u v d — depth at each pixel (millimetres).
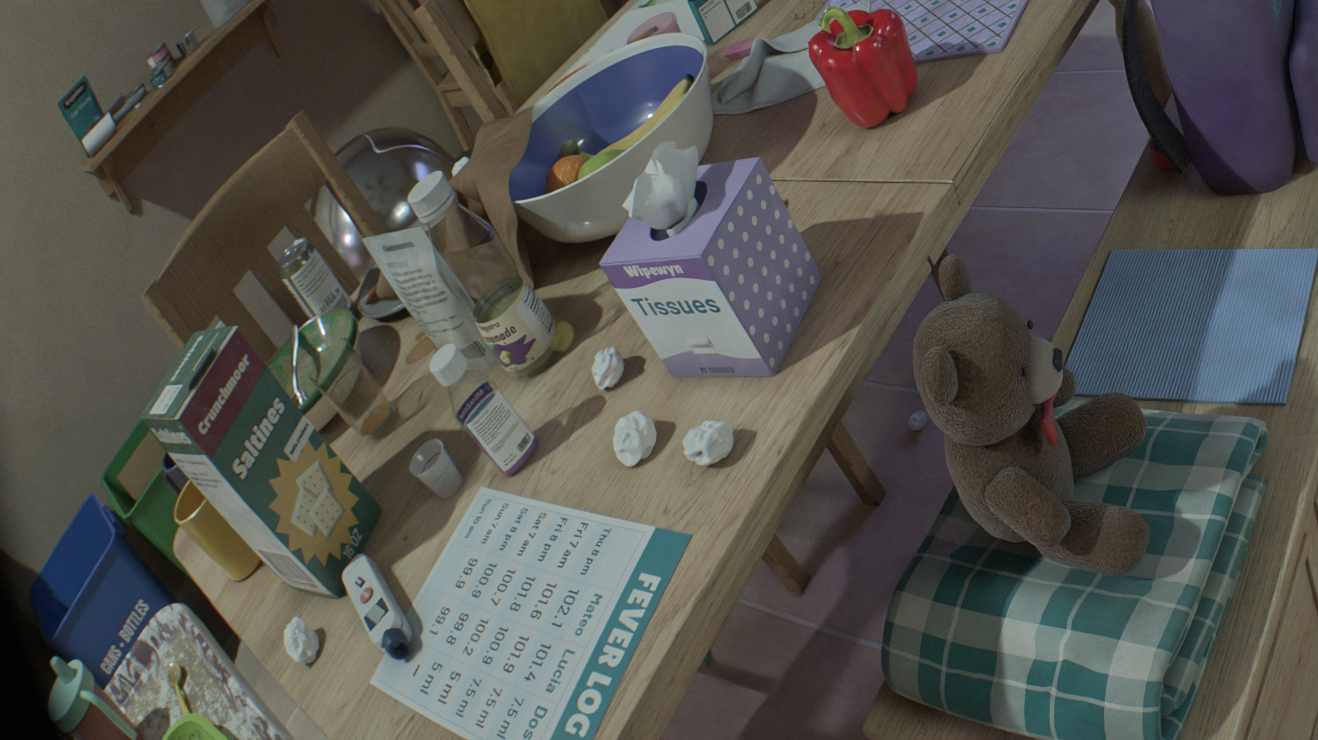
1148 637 799
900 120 1082
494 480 810
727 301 781
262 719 579
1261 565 917
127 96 1711
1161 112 1325
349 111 2414
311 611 722
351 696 637
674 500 745
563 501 770
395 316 1083
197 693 629
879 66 1039
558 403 871
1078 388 1138
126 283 1728
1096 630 810
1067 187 2232
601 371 853
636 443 777
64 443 1499
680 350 833
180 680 638
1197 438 964
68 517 1476
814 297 894
